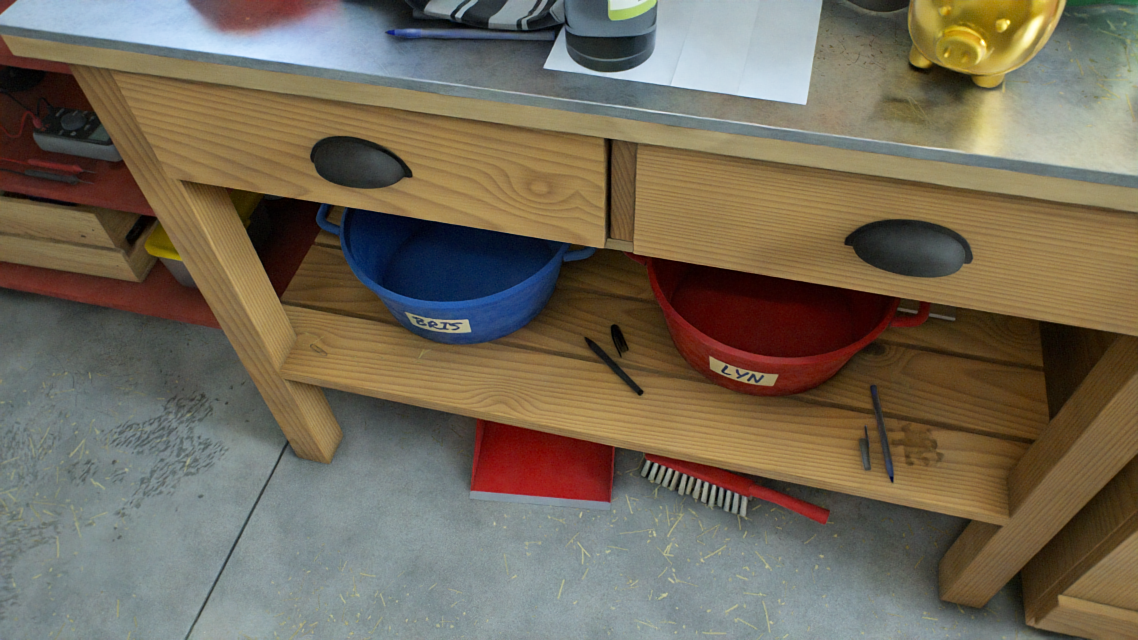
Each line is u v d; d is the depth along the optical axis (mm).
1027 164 608
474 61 699
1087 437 878
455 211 828
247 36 732
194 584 1307
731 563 1301
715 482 1316
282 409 1304
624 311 1254
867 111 644
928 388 1155
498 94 677
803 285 1269
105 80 825
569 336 1228
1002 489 1060
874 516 1341
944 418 1125
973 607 1249
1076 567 1060
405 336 1238
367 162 780
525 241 1342
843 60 685
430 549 1330
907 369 1175
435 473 1412
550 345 1219
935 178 638
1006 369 1170
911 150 623
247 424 1482
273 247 1579
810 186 695
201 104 798
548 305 1265
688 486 1359
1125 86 653
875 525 1332
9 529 1373
